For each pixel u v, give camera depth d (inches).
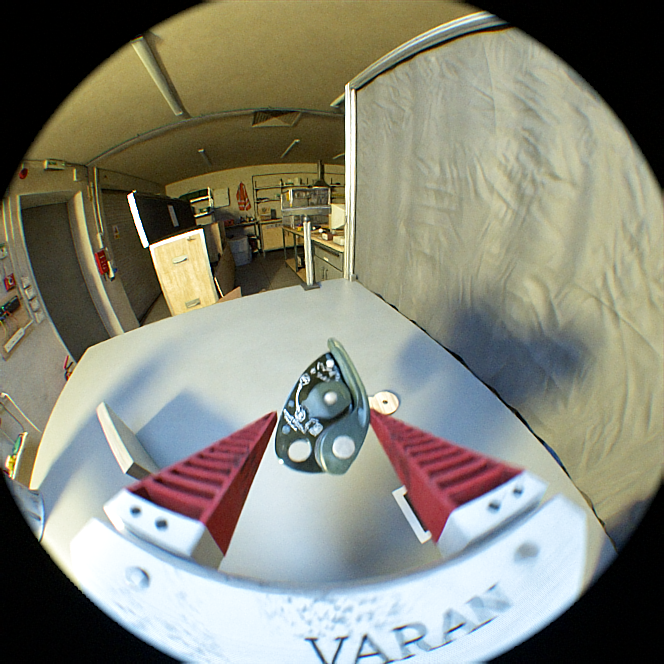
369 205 23.55
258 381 15.27
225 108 34.77
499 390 13.29
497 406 12.35
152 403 12.26
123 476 6.56
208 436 10.95
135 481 6.72
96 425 8.66
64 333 27.70
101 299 49.42
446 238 14.90
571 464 5.65
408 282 21.22
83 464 5.25
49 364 16.26
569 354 7.11
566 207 4.69
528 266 8.78
